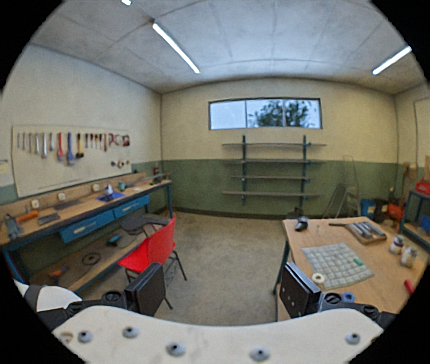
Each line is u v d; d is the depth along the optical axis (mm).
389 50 564
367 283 279
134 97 2189
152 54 1469
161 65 1787
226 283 1250
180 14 868
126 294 50
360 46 812
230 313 885
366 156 1910
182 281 1269
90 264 1032
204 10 846
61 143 1051
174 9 790
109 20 681
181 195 3134
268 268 1413
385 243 428
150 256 844
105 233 1689
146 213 2595
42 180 854
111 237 1646
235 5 781
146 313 54
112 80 1658
